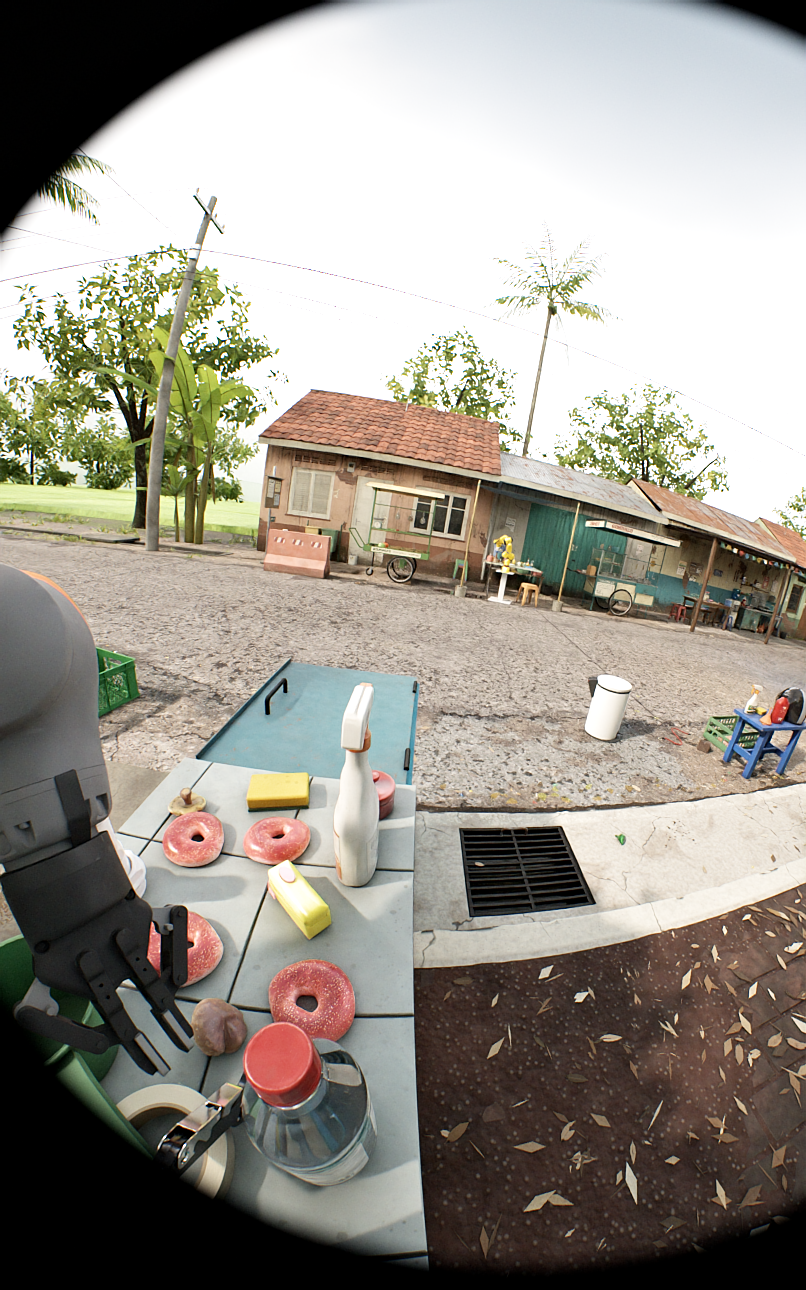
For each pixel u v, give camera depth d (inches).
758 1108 14.35
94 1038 3.66
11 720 4.15
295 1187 4.38
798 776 94.95
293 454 291.13
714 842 54.70
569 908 39.77
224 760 22.58
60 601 6.06
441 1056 17.68
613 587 328.16
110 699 60.81
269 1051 3.90
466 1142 12.65
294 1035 4.32
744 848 53.52
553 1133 13.67
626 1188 10.41
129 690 62.95
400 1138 6.58
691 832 56.83
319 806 20.99
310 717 31.33
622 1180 10.88
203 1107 4.50
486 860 49.07
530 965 26.04
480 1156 11.96
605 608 361.08
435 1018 20.29
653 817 59.94
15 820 4.08
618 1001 23.41
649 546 399.32
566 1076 17.38
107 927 5.36
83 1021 4.60
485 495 344.13
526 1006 22.38
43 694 4.83
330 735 29.58
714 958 27.61
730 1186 9.77
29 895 3.94
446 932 27.96
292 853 16.37
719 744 106.79
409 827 21.43
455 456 323.68
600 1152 12.54
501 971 25.08
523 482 329.64
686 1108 15.02
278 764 24.18
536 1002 22.81
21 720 4.38
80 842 5.37
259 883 14.55
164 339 190.20
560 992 23.87
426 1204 8.96
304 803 20.23
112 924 5.51
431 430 342.91
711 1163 11.33
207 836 15.23
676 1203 9.30
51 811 4.79
